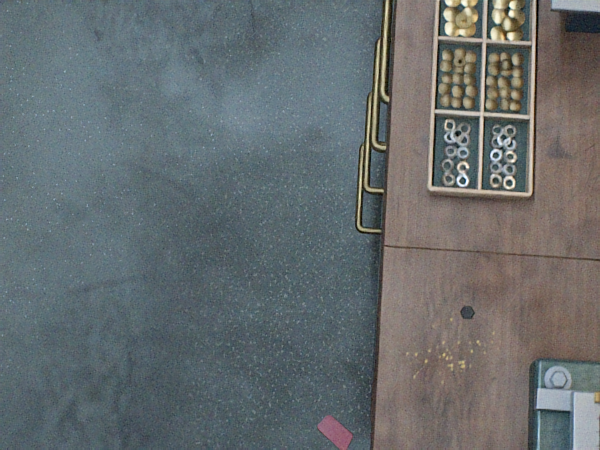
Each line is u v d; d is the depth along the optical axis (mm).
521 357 933
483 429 920
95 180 1883
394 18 1020
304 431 1789
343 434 1784
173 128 1903
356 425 1790
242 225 1865
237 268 1848
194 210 1871
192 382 1807
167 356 1817
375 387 940
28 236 1862
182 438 1787
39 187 1881
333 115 1907
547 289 946
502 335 938
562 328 939
